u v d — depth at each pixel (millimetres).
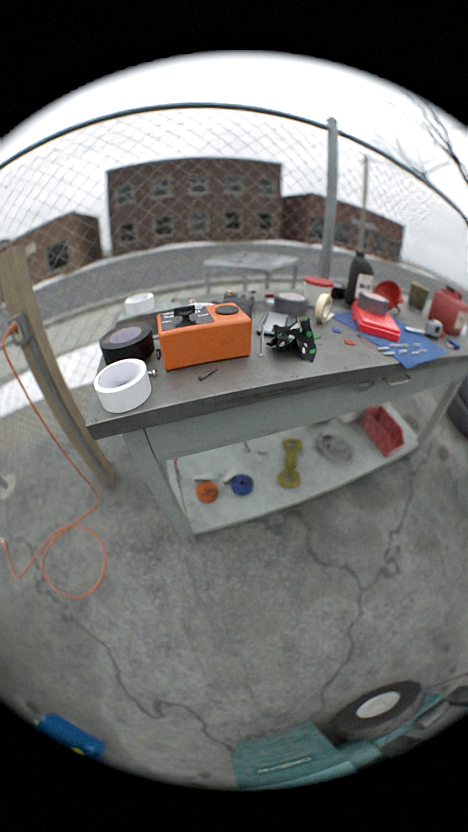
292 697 492
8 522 957
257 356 508
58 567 859
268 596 882
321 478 1136
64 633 599
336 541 1057
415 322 794
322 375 469
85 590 810
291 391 472
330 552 1019
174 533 1094
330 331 619
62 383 819
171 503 716
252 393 443
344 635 704
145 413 394
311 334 525
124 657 598
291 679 569
